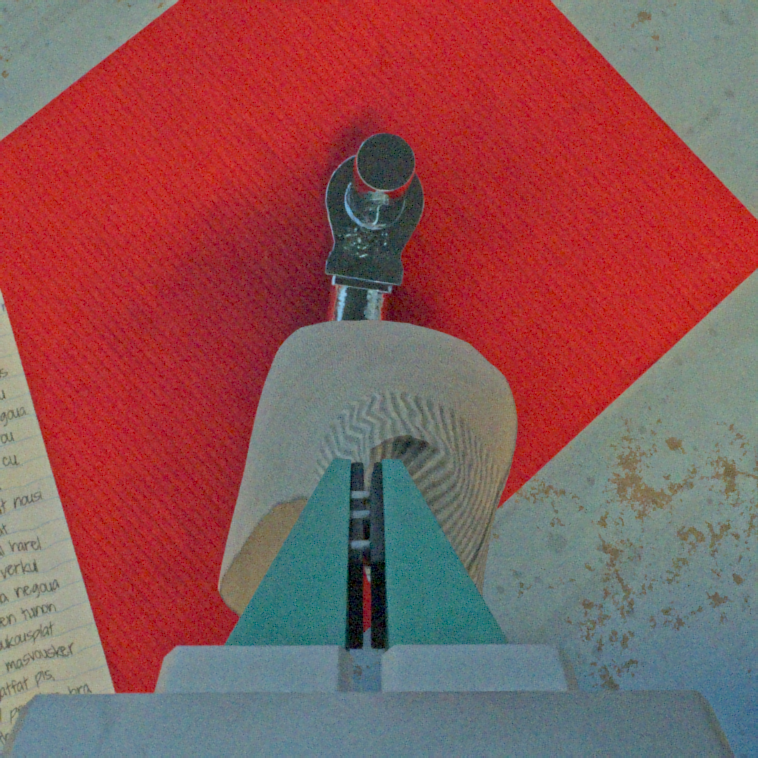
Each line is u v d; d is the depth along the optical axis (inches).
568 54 14.54
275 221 13.94
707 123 14.67
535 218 14.19
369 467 7.10
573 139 14.38
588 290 14.11
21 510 13.20
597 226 14.24
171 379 13.57
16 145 13.84
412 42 14.41
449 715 3.94
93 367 13.52
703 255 14.29
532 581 13.65
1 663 12.94
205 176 13.96
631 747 3.78
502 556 13.67
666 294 14.18
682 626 13.71
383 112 14.24
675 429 14.05
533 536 13.73
